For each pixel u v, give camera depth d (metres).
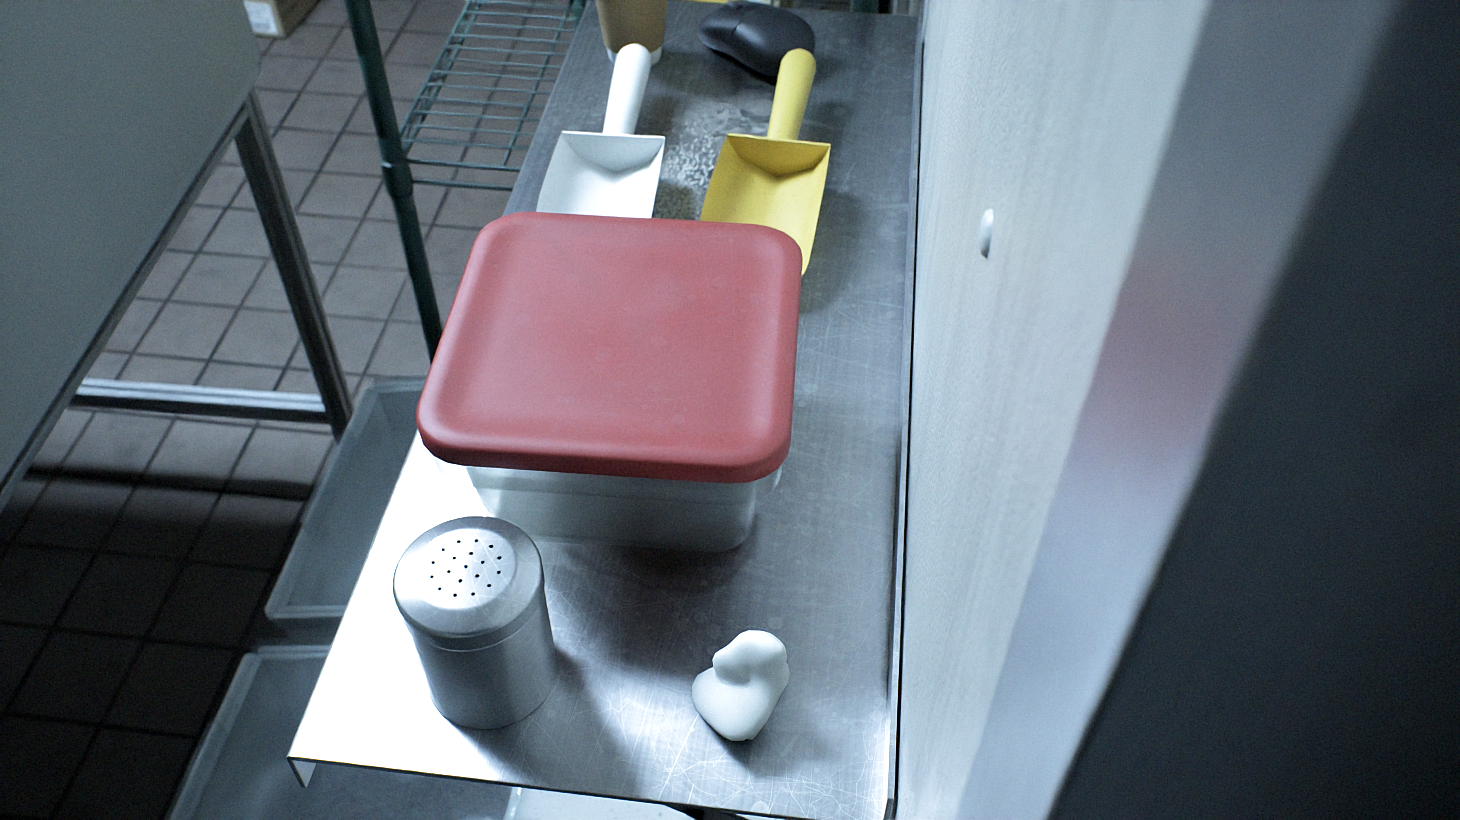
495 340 0.676
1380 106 0.105
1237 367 0.130
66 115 1.226
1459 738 0.172
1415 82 0.103
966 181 0.525
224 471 2.270
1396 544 0.145
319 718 0.635
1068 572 0.205
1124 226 0.216
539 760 0.620
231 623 2.048
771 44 1.016
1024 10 0.383
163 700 1.951
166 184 1.423
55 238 1.222
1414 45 0.101
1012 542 0.307
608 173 0.941
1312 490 0.140
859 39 1.082
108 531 2.178
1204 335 0.142
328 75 3.164
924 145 0.877
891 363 0.811
